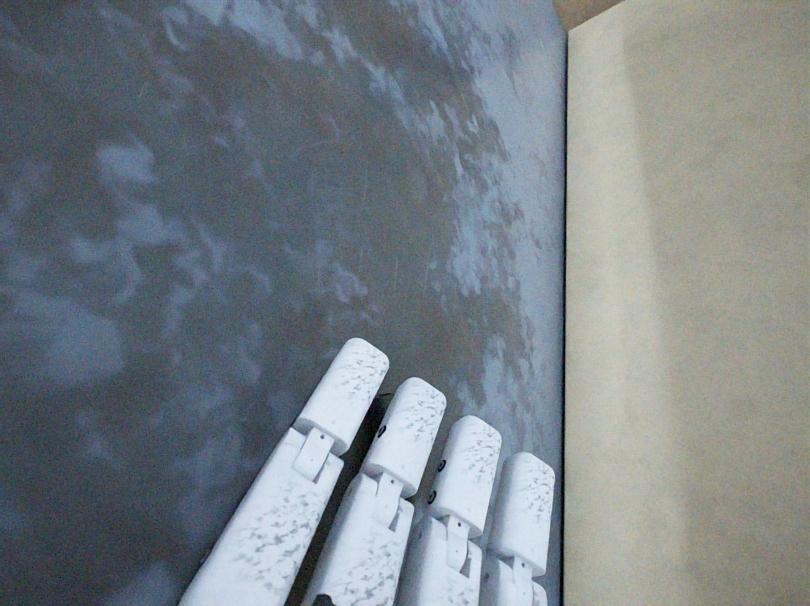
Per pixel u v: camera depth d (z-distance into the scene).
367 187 0.171
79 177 0.094
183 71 0.118
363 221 0.165
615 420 0.262
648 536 0.223
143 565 0.089
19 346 0.081
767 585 0.189
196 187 0.114
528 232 0.301
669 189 0.325
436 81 0.235
